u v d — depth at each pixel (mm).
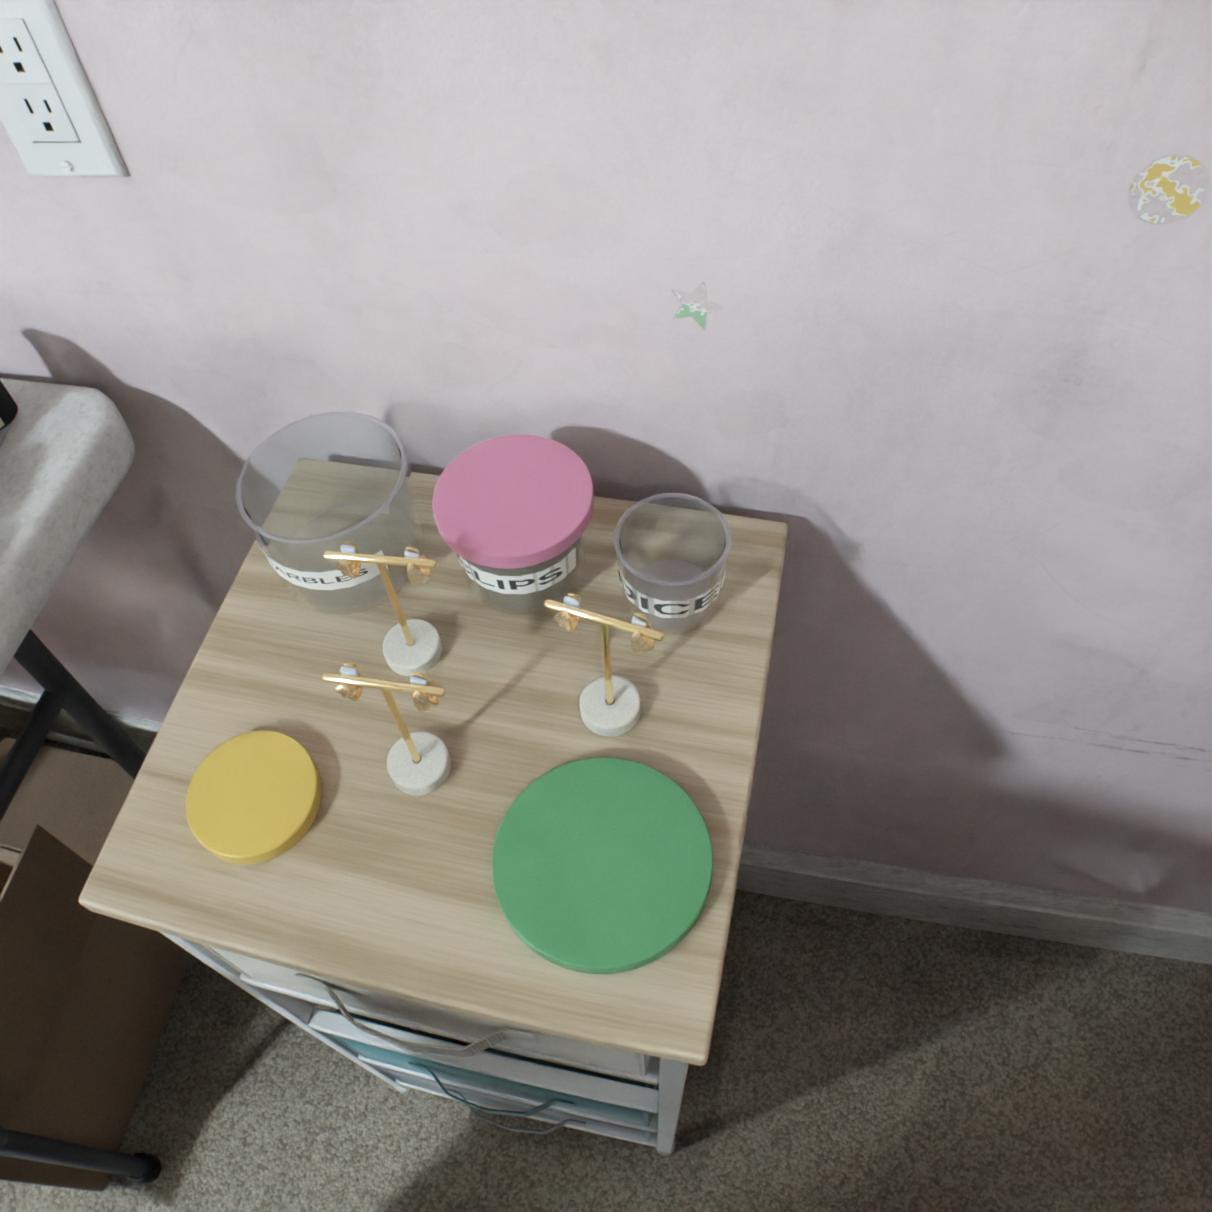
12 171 518
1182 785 775
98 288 583
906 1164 962
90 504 605
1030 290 445
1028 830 900
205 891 474
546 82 417
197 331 597
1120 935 1037
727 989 1086
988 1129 976
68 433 606
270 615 573
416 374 588
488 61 414
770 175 431
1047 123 379
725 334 513
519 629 558
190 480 735
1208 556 557
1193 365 454
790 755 878
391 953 453
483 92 427
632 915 449
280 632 566
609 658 480
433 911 464
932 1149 969
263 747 510
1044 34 351
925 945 1100
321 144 467
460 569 586
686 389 551
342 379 606
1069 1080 998
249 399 641
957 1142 971
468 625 562
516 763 509
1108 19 340
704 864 461
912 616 673
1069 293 441
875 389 519
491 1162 988
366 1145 1002
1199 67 345
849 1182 956
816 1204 946
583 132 434
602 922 448
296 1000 709
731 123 414
